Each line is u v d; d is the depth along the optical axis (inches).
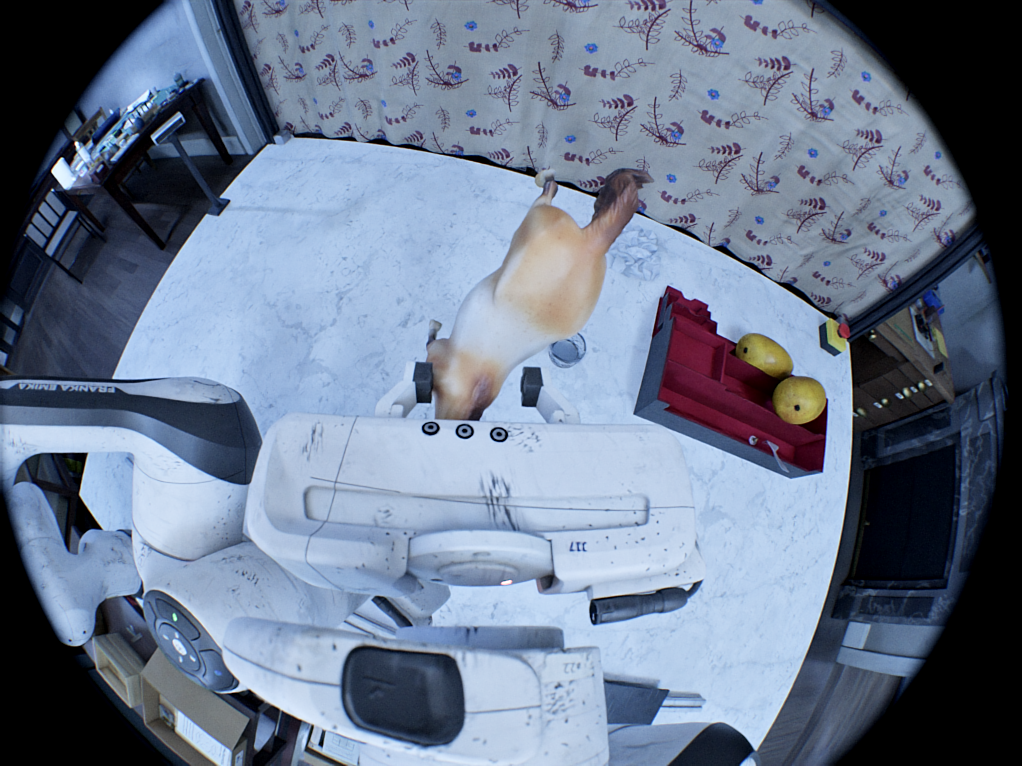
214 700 22.04
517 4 16.35
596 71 20.31
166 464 6.18
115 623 22.65
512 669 3.01
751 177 22.29
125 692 15.94
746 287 29.84
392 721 2.02
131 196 67.63
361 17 19.01
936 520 27.33
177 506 6.38
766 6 9.03
